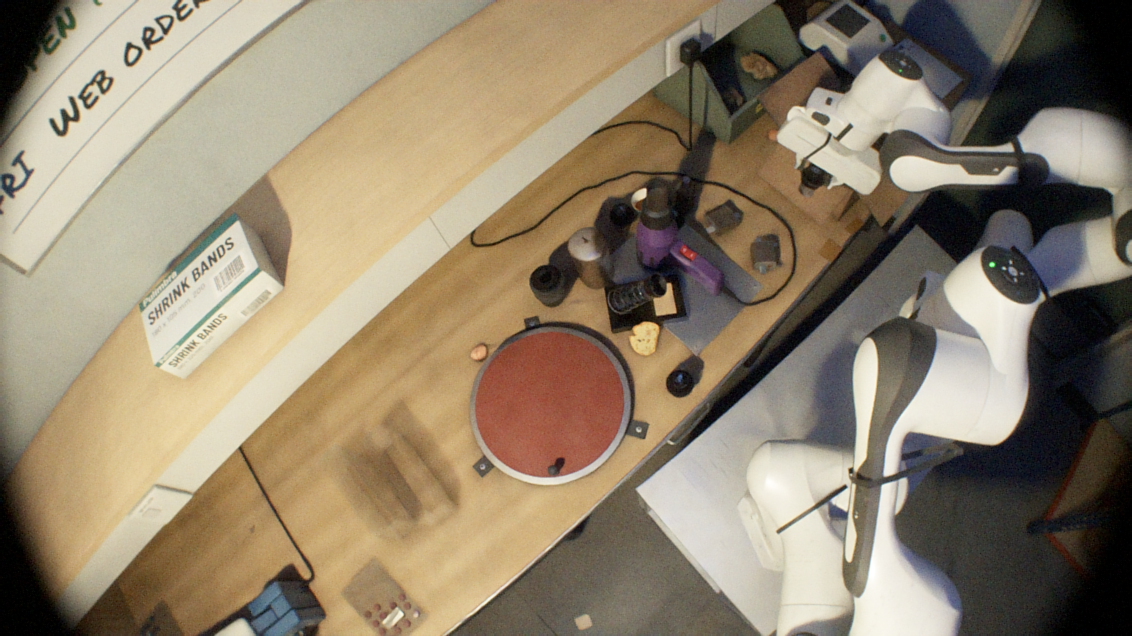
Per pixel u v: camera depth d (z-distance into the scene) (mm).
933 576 378
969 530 1504
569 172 1216
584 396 982
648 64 837
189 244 780
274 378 711
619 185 1183
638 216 1105
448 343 1092
